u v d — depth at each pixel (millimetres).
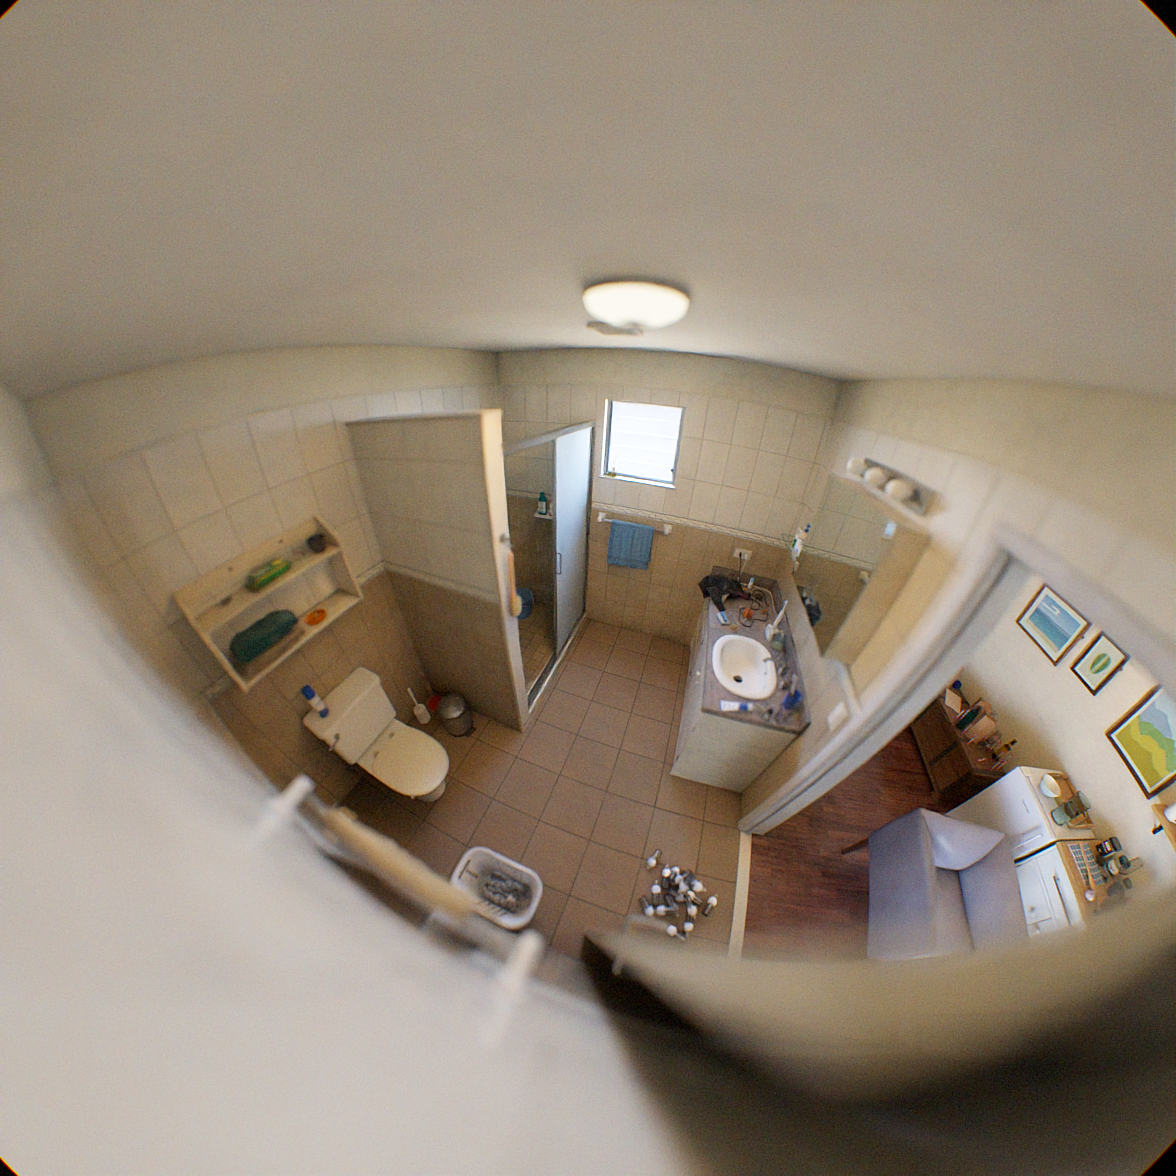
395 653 1972
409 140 151
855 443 1318
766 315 701
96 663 195
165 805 160
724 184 221
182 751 300
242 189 129
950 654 637
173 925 69
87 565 341
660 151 185
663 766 2022
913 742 1949
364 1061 75
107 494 458
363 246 344
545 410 2308
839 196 179
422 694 2322
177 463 651
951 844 845
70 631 163
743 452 1970
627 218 333
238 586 966
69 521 321
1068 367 204
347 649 1587
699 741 1663
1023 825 735
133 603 585
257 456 928
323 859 458
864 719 901
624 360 1926
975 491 561
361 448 1318
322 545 1205
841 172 145
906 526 781
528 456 2576
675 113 132
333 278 434
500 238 400
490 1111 73
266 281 348
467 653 1894
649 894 1358
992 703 1493
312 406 1081
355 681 1571
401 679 2067
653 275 561
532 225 361
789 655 1738
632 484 2399
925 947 55
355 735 1494
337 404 1191
